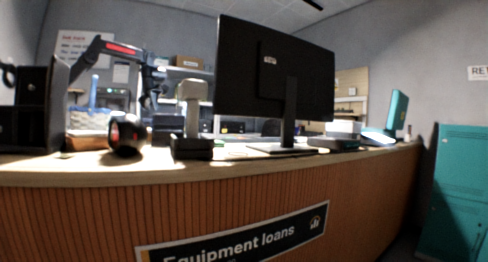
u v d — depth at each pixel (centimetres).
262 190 46.4
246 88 58.2
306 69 67.1
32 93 30.6
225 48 54.2
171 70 197.6
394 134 135.2
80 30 174.3
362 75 200.7
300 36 287.9
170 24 233.5
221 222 41.1
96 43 56.9
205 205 38.9
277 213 49.7
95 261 27.3
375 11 178.3
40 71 31.1
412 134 153.9
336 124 94.1
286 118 63.6
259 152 60.2
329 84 75.3
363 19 193.3
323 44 249.7
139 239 32.0
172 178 34.5
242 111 58.1
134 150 39.4
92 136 43.6
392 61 169.1
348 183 68.3
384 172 89.6
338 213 66.7
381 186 89.2
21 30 111.4
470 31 96.9
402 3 149.2
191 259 37.3
